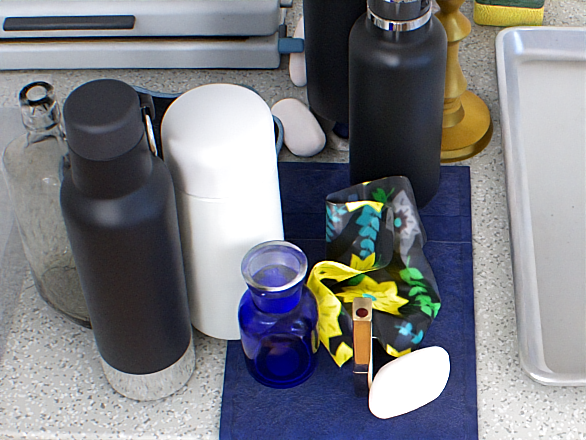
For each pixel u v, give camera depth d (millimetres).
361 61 991
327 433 979
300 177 1133
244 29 1173
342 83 1098
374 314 1009
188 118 890
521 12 1266
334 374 1012
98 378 996
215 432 976
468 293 1071
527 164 1168
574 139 1192
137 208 841
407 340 1018
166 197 857
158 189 852
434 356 1002
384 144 1044
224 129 886
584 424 1009
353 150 1073
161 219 859
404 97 1007
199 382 1002
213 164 882
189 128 886
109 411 979
